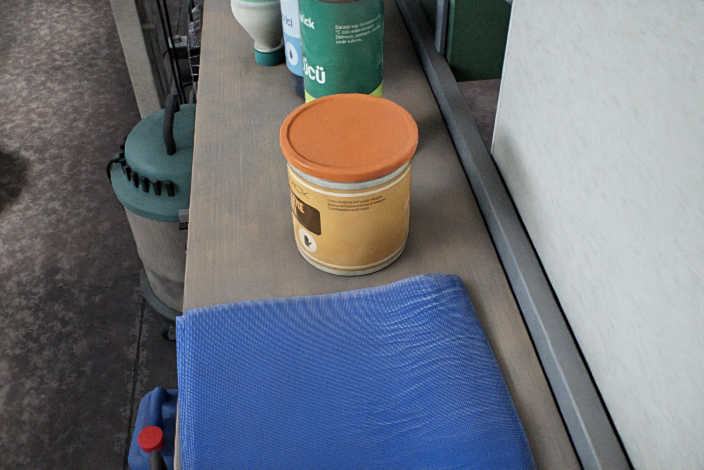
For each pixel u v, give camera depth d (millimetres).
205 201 568
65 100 2537
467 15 651
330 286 497
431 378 426
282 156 611
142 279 1691
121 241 1976
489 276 501
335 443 400
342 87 540
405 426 406
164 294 1590
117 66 2710
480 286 494
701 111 277
